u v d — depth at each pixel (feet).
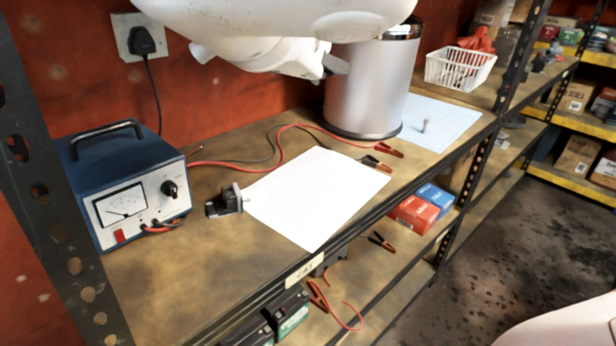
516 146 5.863
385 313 4.353
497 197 6.542
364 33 0.560
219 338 1.616
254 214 2.114
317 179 2.460
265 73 3.099
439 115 3.510
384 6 0.503
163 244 1.878
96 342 1.093
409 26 2.501
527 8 5.254
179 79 2.545
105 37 2.084
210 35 0.632
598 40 6.164
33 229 0.808
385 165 2.598
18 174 0.737
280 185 2.378
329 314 3.030
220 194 2.269
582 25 6.713
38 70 1.918
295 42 0.938
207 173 2.463
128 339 1.188
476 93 4.141
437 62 4.605
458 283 5.204
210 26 0.589
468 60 4.754
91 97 2.176
